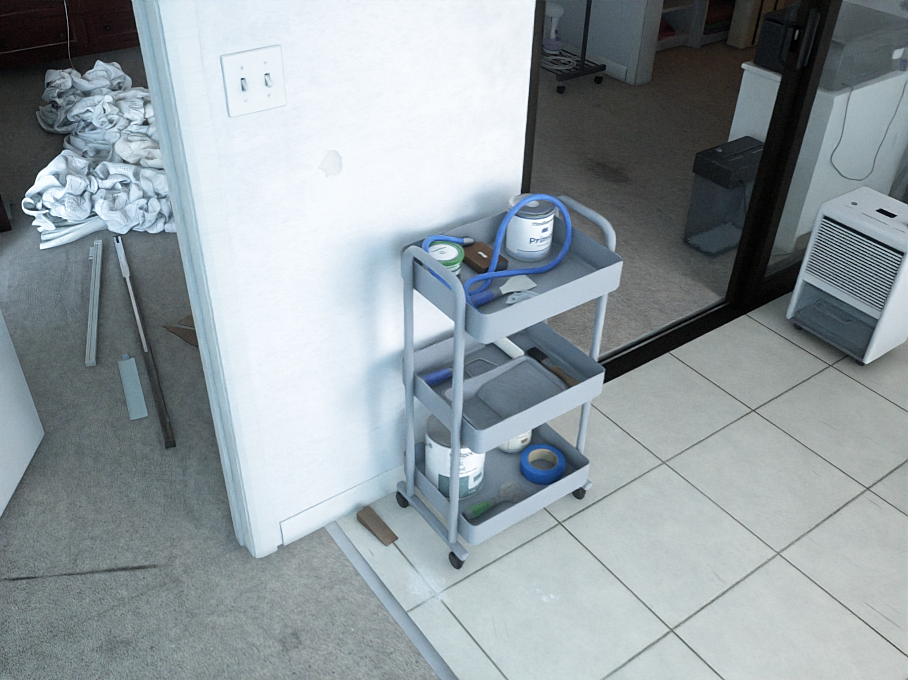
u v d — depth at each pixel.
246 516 2.124
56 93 4.242
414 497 2.285
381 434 2.272
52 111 4.333
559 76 4.780
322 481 2.227
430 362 2.169
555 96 4.822
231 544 2.248
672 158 4.210
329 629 2.053
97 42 4.934
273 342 1.896
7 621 2.048
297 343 1.939
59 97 4.233
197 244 1.661
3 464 2.299
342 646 2.018
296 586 2.149
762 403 2.754
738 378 2.853
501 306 1.861
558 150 4.250
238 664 1.974
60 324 2.998
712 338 3.028
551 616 2.097
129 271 3.252
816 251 2.884
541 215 1.941
